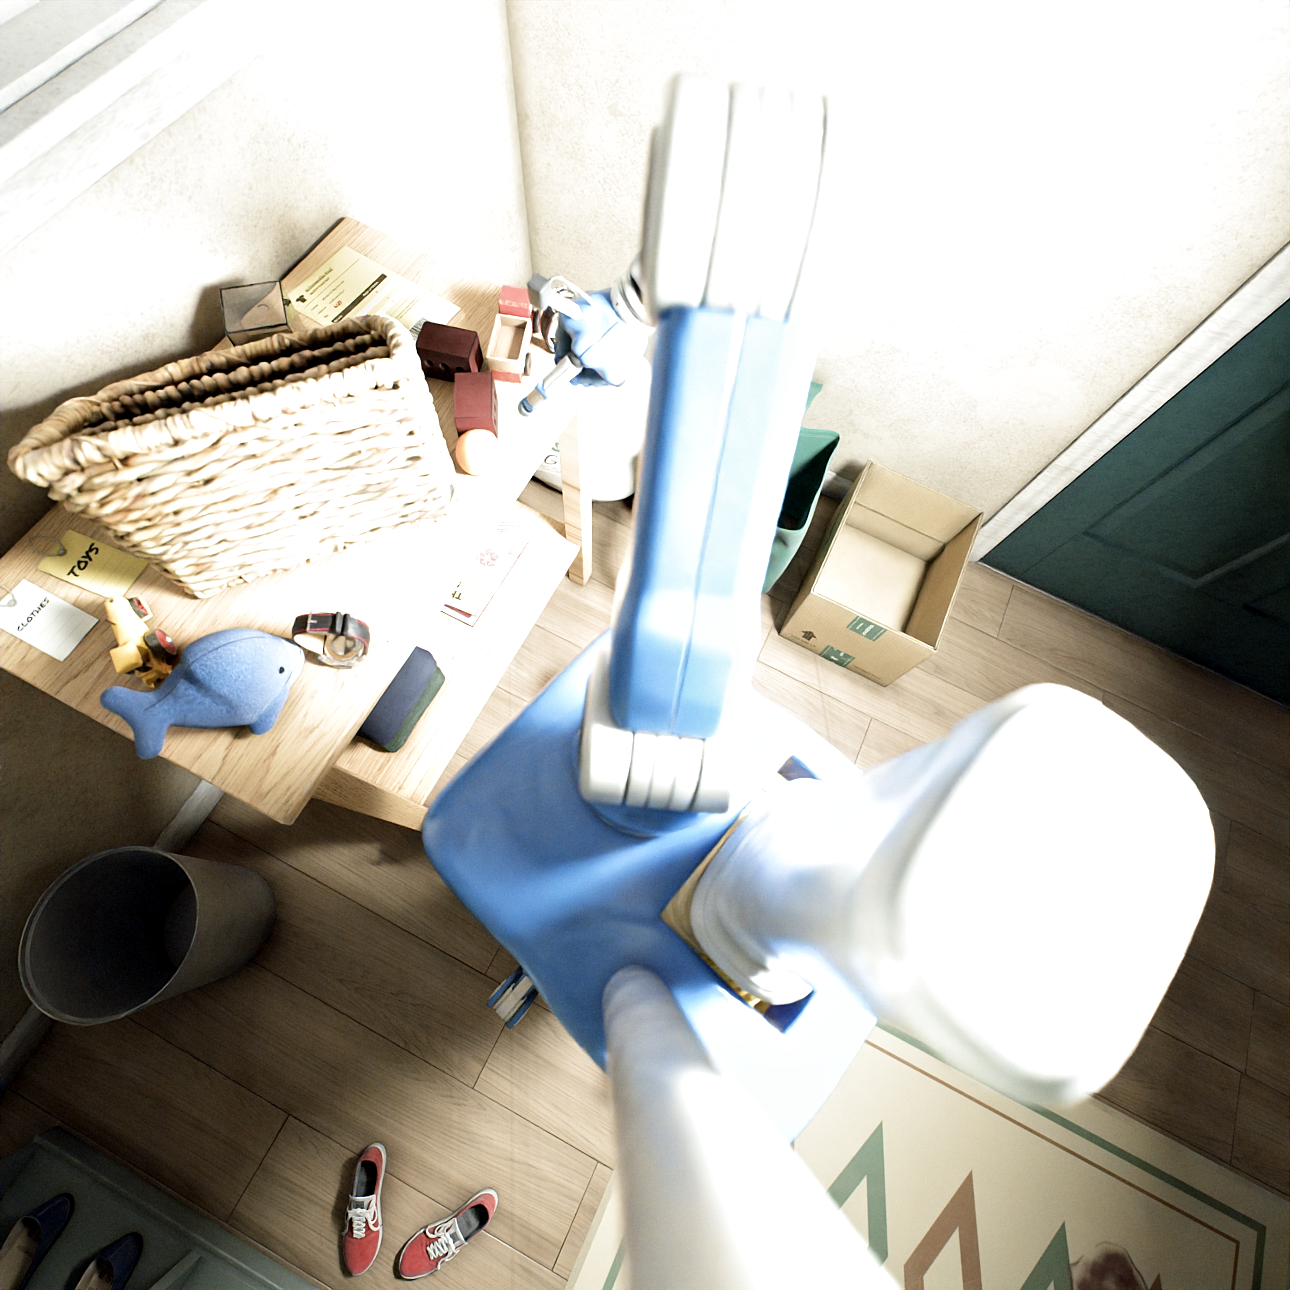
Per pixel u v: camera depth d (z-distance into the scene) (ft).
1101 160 3.085
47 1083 3.929
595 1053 1.636
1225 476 4.125
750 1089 1.614
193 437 1.848
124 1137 3.871
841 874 0.891
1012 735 0.798
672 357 0.960
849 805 1.103
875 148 0.825
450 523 2.732
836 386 4.890
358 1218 3.689
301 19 2.685
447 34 3.414
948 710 5.289
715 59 3.456
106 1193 3.613
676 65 3.564
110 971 3.715
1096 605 5.597
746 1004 1.678
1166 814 0.777
